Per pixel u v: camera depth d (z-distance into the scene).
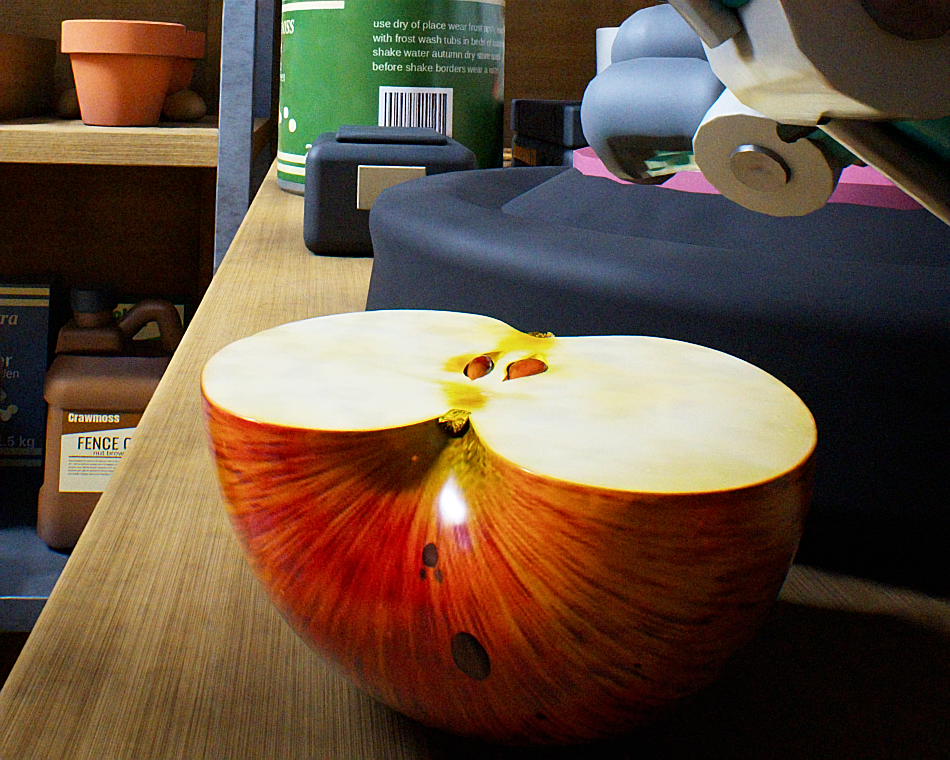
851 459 0.155
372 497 0.108
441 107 0.615
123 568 0.155
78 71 0.995
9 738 0.115
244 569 0.155
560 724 0.101
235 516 0.116
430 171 0.426
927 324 0.154
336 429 0.110
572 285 0.182
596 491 0.096
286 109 0.652
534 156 0.703
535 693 0.099
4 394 1.153
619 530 0.095
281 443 0.111
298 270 0.393
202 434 0.213
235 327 0.303
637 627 0.095
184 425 0.218
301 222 0.521
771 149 0.069
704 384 0.131
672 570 0.095
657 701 0.100
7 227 1.334
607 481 0.098
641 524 0.095
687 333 0.169
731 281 0.167
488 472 0.105
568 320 0.184
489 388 0.127
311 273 0.388
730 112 0.069
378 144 0.439
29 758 0.112
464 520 0.104
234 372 0.130
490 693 0.101
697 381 0.132
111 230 1.339
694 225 0.213
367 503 0.108
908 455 0.153
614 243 0.190
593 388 0.128
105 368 0.977
